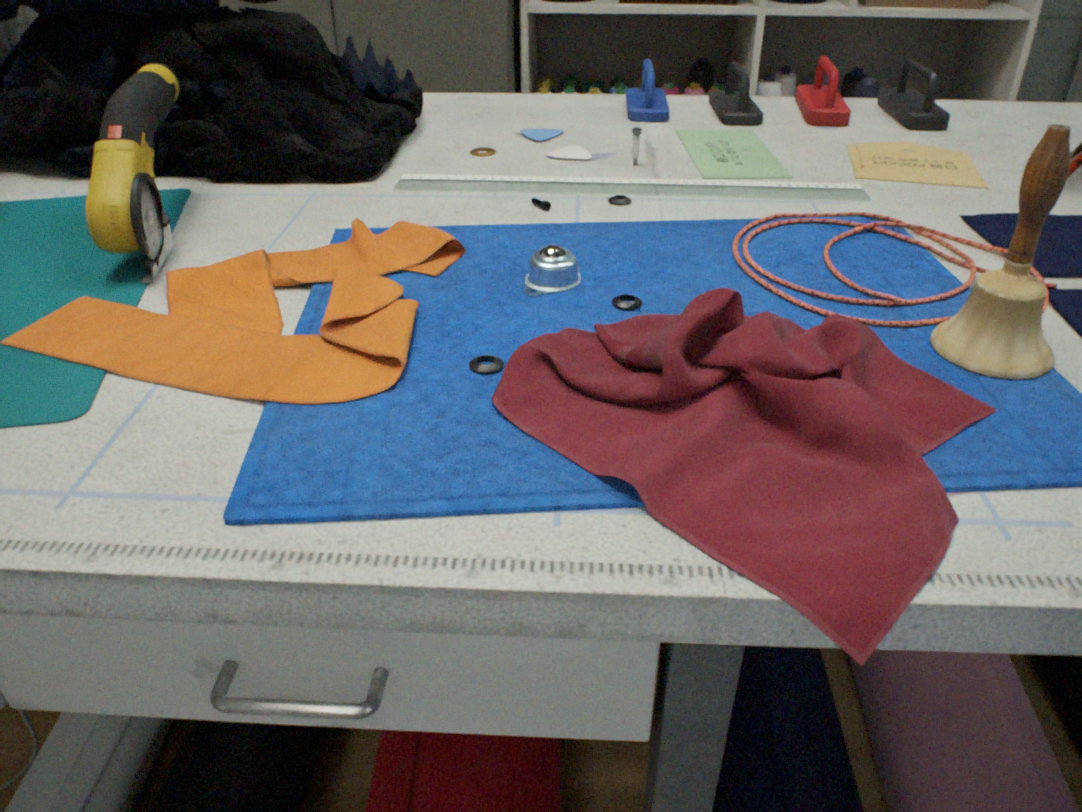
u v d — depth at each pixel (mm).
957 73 2453
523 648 472
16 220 829
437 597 421
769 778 822
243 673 498
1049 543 440
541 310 655
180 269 698
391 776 816
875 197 876
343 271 683
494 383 566
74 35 931
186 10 902
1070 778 991
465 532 450
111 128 703
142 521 458
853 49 2445
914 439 509
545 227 797
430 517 460
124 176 688
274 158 900
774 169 949
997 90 2206
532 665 479
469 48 2058
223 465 499
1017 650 421
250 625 474
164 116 785
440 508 460
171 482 486
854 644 399
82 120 902
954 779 820
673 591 414
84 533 449
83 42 935
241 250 766
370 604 427
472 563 430
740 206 854
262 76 929
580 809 967
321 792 985
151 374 581
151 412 546
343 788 989
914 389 555
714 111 1152
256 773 860
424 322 639
